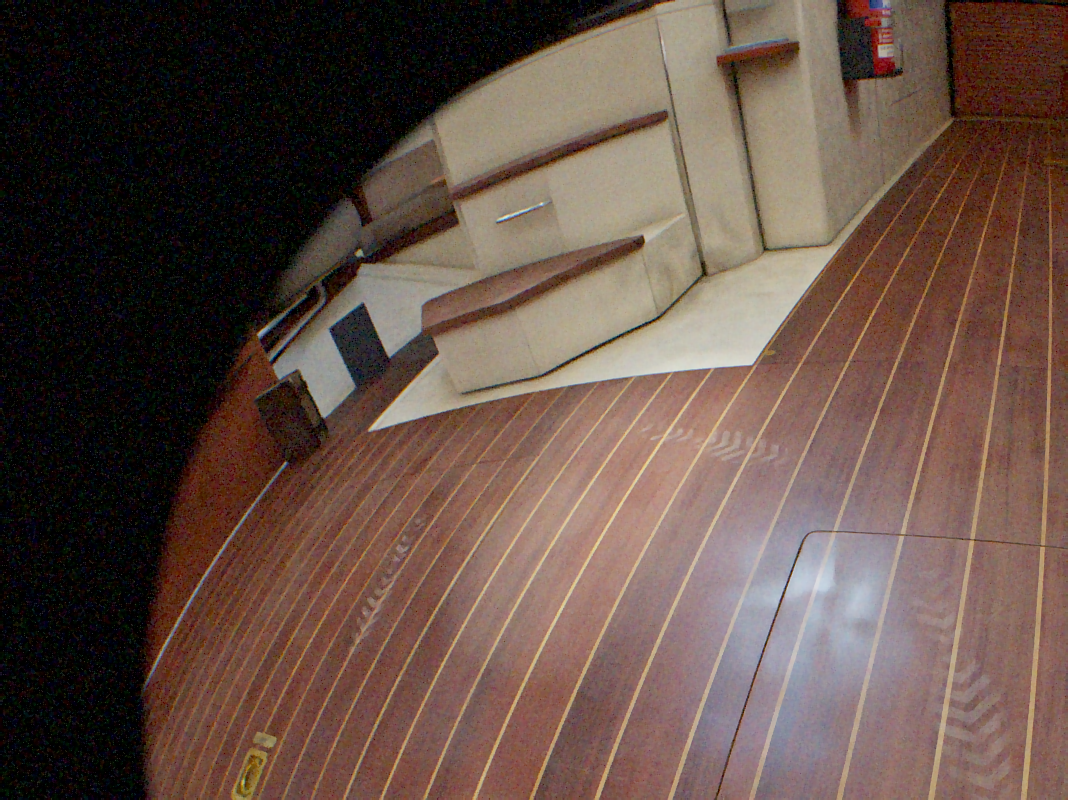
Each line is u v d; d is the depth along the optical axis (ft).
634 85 2.286
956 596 1.941
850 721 1.743
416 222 3.789
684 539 2.144
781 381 2.643
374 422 3.165
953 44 5.742
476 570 2.179
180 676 2.148
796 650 1.870
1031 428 2.361
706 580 2.035
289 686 1.980
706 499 2.246
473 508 2.400
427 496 2.519
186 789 1.737
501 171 2.240
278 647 2.118
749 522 2.162
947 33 5.730
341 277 3.860
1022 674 1.791
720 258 3.438
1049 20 5.188
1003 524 2.089
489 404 2.922
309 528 2.603
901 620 1.905
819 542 2.088
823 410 2.491
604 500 2.305
